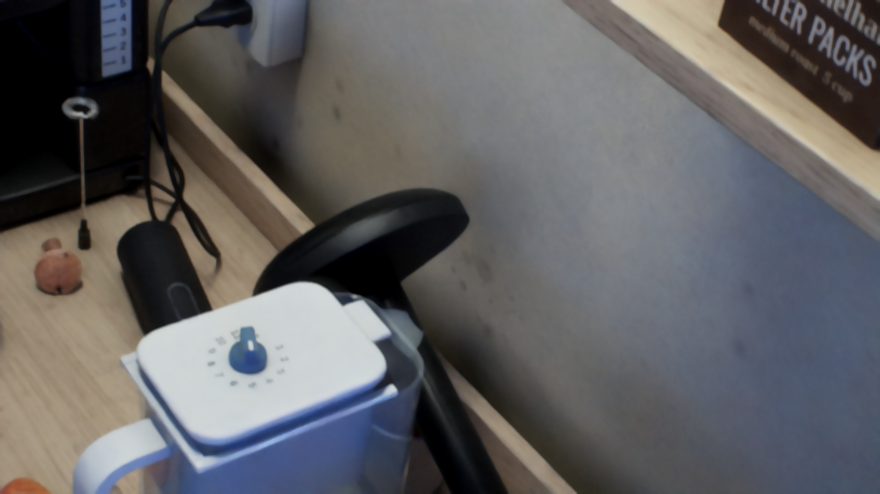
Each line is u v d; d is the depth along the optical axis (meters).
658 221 1.097
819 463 1.046
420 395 1.168
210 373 1.018
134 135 1.450
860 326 0.979
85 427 1.277
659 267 1.111
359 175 1.391
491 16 1.172
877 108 0.690
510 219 1.234
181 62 1.594
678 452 1.159
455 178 1.275
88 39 1.360
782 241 1.009
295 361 1.034
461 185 1.272
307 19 1.378
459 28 1.208
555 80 1.137
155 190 1.498
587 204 1.152
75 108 1.402
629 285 1.143
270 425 0.998
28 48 1.448
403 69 1.285
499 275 1.270
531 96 1.164
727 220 1.042
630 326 1.157
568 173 1.158
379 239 1.132
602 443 1.230
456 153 1.263
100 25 1.358
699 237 1.069
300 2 1.363
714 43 0.748
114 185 1.472
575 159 1.147
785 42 0.724
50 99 1.441
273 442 1.007
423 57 1.258
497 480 1.160
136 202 1.483
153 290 1.330
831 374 1.012
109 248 1.433
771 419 1.069
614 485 1.235
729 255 1.051
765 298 1.037
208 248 1.391
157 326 1.309
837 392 1.013
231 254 1.445
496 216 1.247
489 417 1.270
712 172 1.039
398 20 1.269
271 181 1.455
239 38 1.406
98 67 1.382
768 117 0.711
